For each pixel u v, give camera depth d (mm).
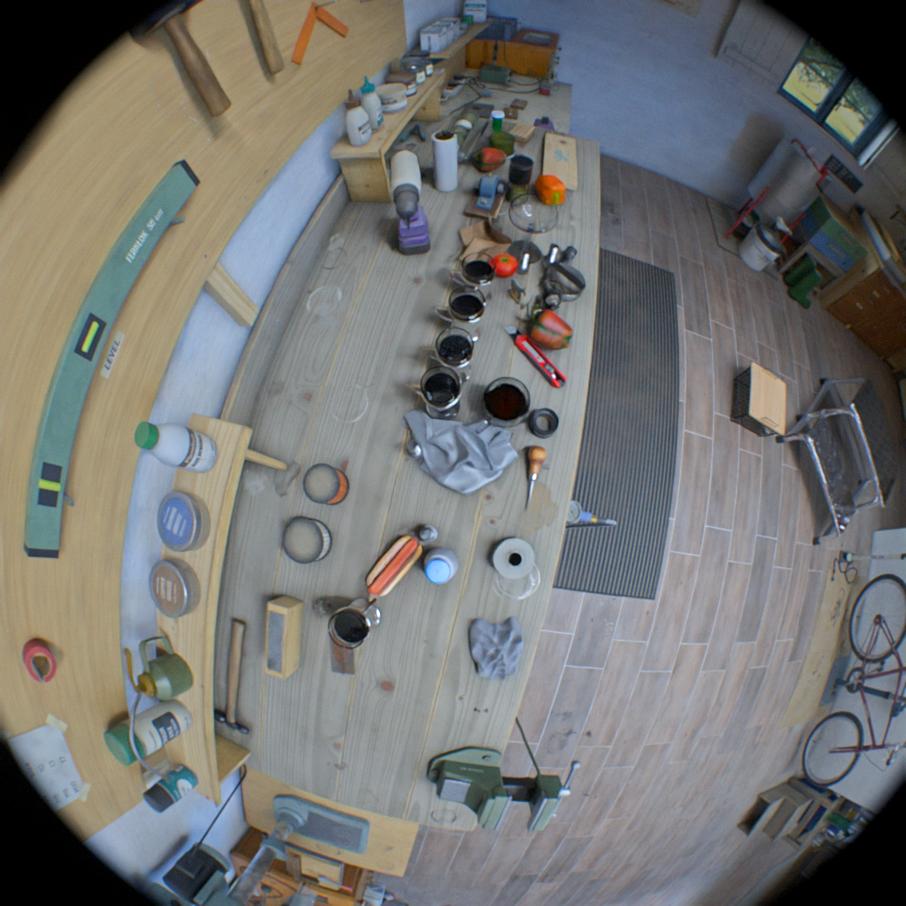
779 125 993
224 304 524
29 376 166
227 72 217
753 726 1331
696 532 1555
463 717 602
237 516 665
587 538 1548
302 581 646
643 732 1368
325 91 452
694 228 1912
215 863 280
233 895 204
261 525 663
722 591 1500
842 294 1568
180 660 413
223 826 510
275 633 555
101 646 285
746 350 1743
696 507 1577
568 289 762
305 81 381
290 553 607
